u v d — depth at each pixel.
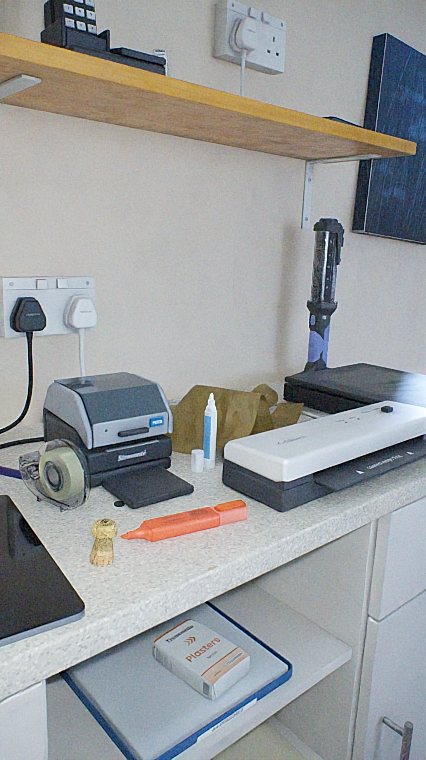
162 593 0.490
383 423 0.771
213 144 1.042
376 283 1.460
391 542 0.742
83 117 0.862
